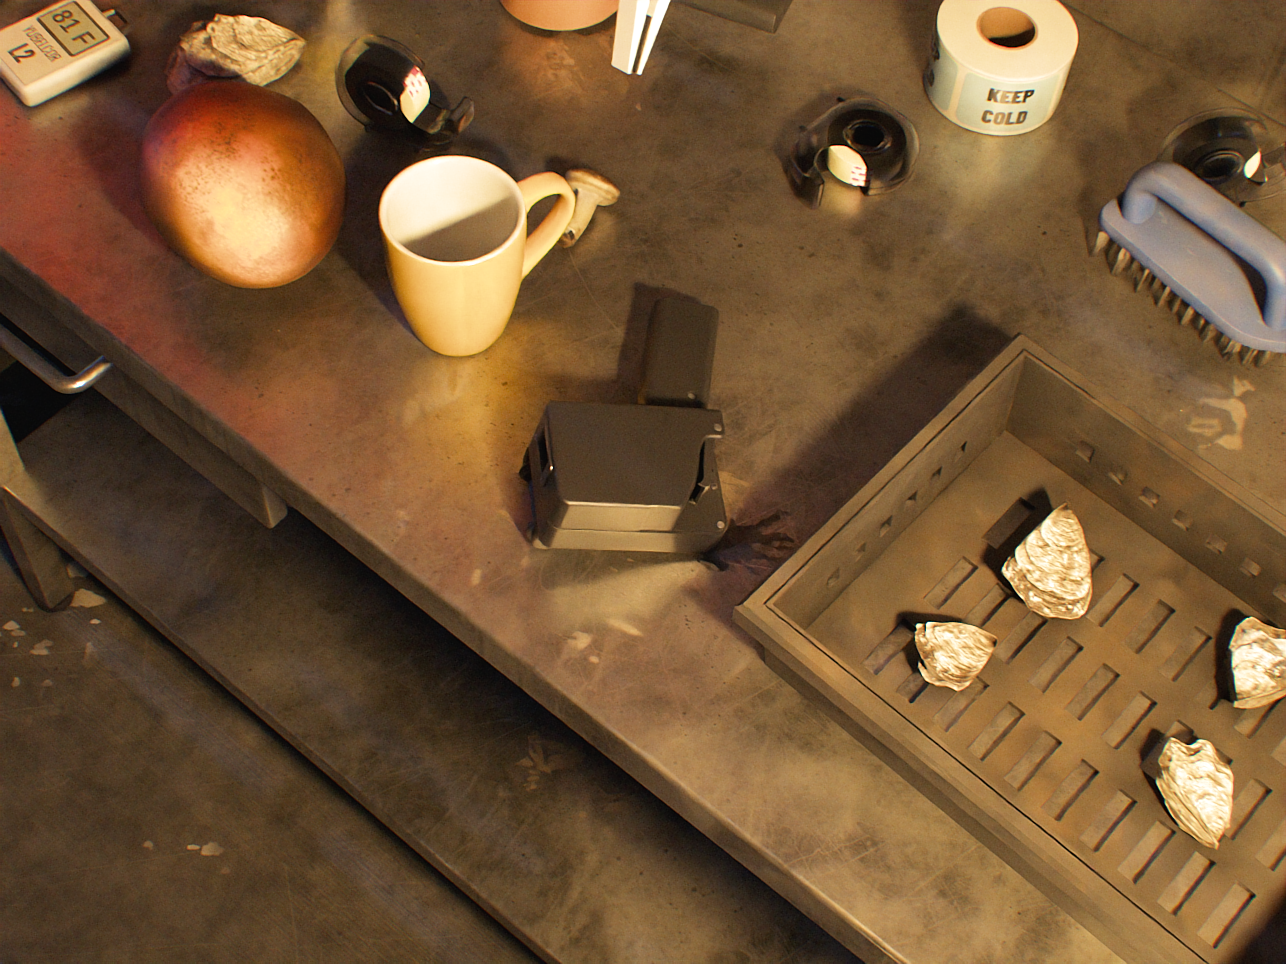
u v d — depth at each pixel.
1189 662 1.068
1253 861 0.996
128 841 1.875
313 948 1.823
